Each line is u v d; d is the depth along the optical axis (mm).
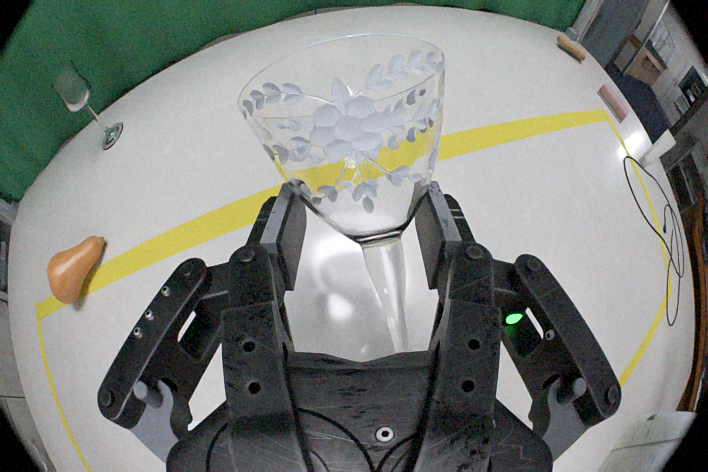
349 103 63
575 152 296
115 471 127
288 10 357
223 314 54
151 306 59
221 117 293
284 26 360
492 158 281
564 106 329
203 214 253
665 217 276
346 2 376
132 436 163
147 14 224
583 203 269
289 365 52
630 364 190
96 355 193
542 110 317
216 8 297
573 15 397
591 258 245
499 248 248
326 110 64
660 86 1846
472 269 68
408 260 243
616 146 316
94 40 186
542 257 245
